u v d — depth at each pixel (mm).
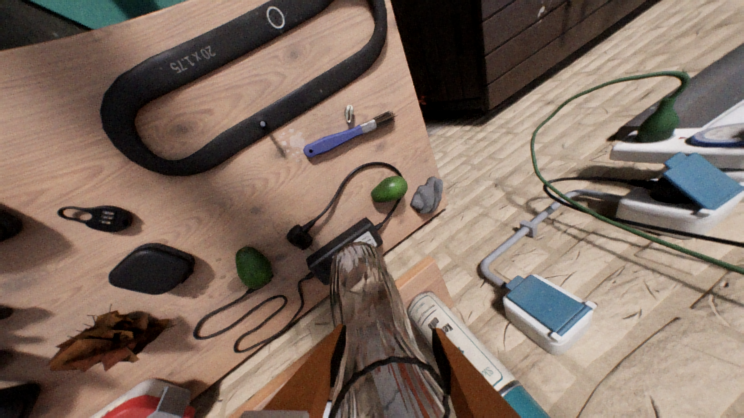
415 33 1027
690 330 302
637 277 359
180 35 294
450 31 878
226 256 416
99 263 346
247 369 529
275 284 483
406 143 493
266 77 343
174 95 310
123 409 389
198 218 374
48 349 365
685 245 370
